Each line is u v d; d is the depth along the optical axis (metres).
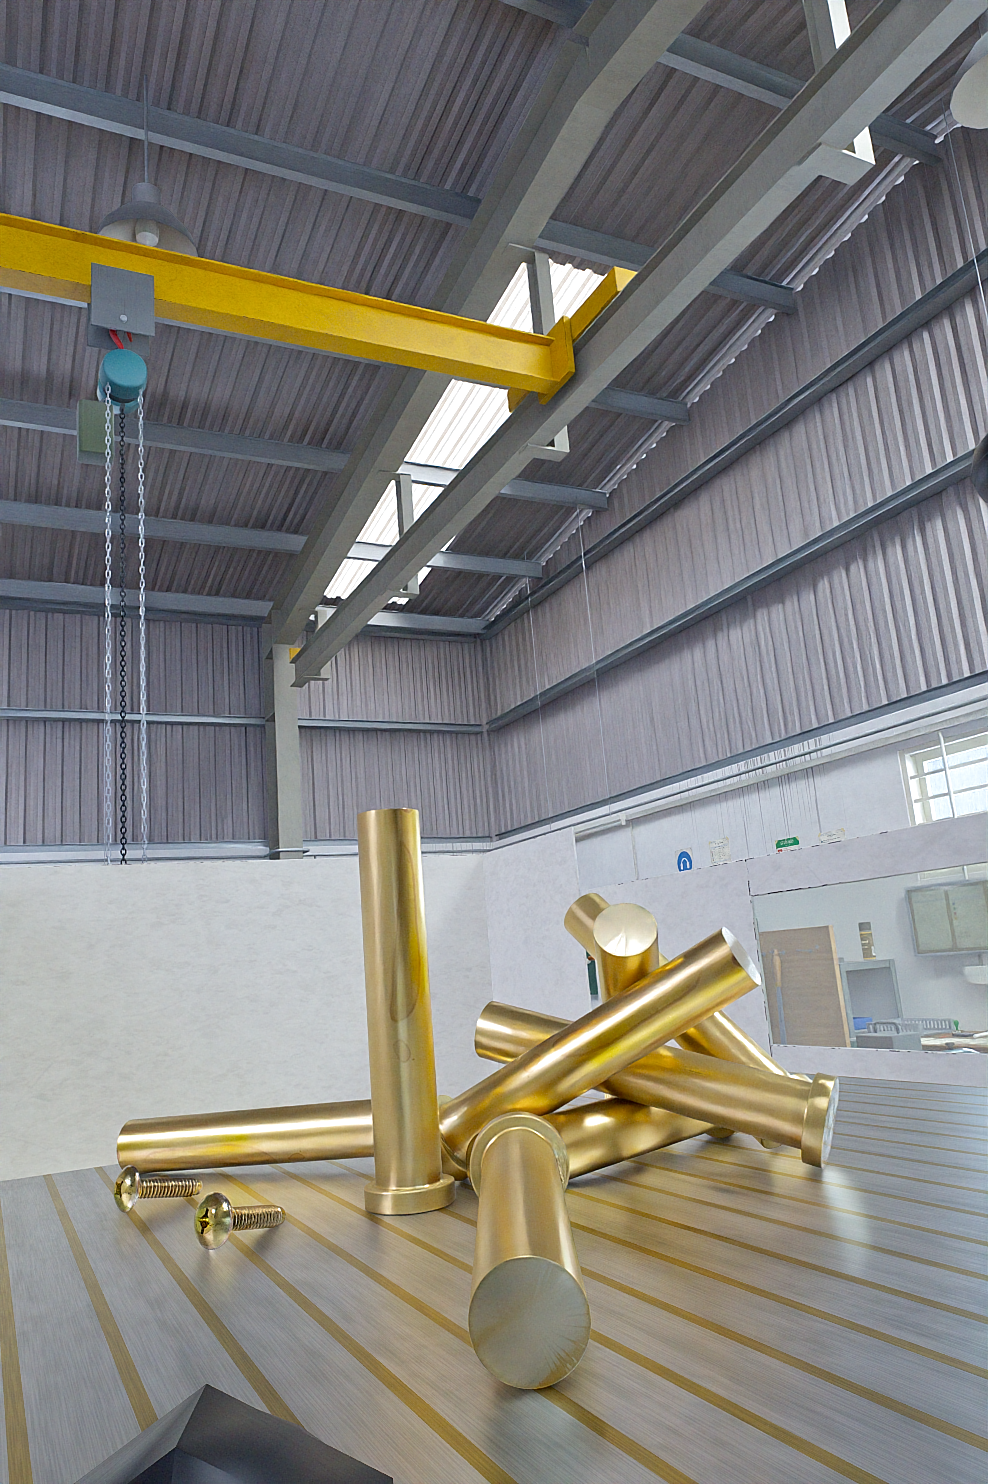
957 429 5.462
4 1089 0.888
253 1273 0.246
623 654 8.054
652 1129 0.336
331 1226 0.286
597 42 4.545
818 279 6.445
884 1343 0.172
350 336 4.158
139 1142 0.389
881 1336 0.176
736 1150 0.347
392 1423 0.157
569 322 4.577
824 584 6.304
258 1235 0.283
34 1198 0.363
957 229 5.519
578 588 8.959
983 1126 0.354
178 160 5.156
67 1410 0.172
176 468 7.486
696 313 6.711
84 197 5.283
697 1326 0.187
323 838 9.411
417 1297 0.217
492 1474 0.139
